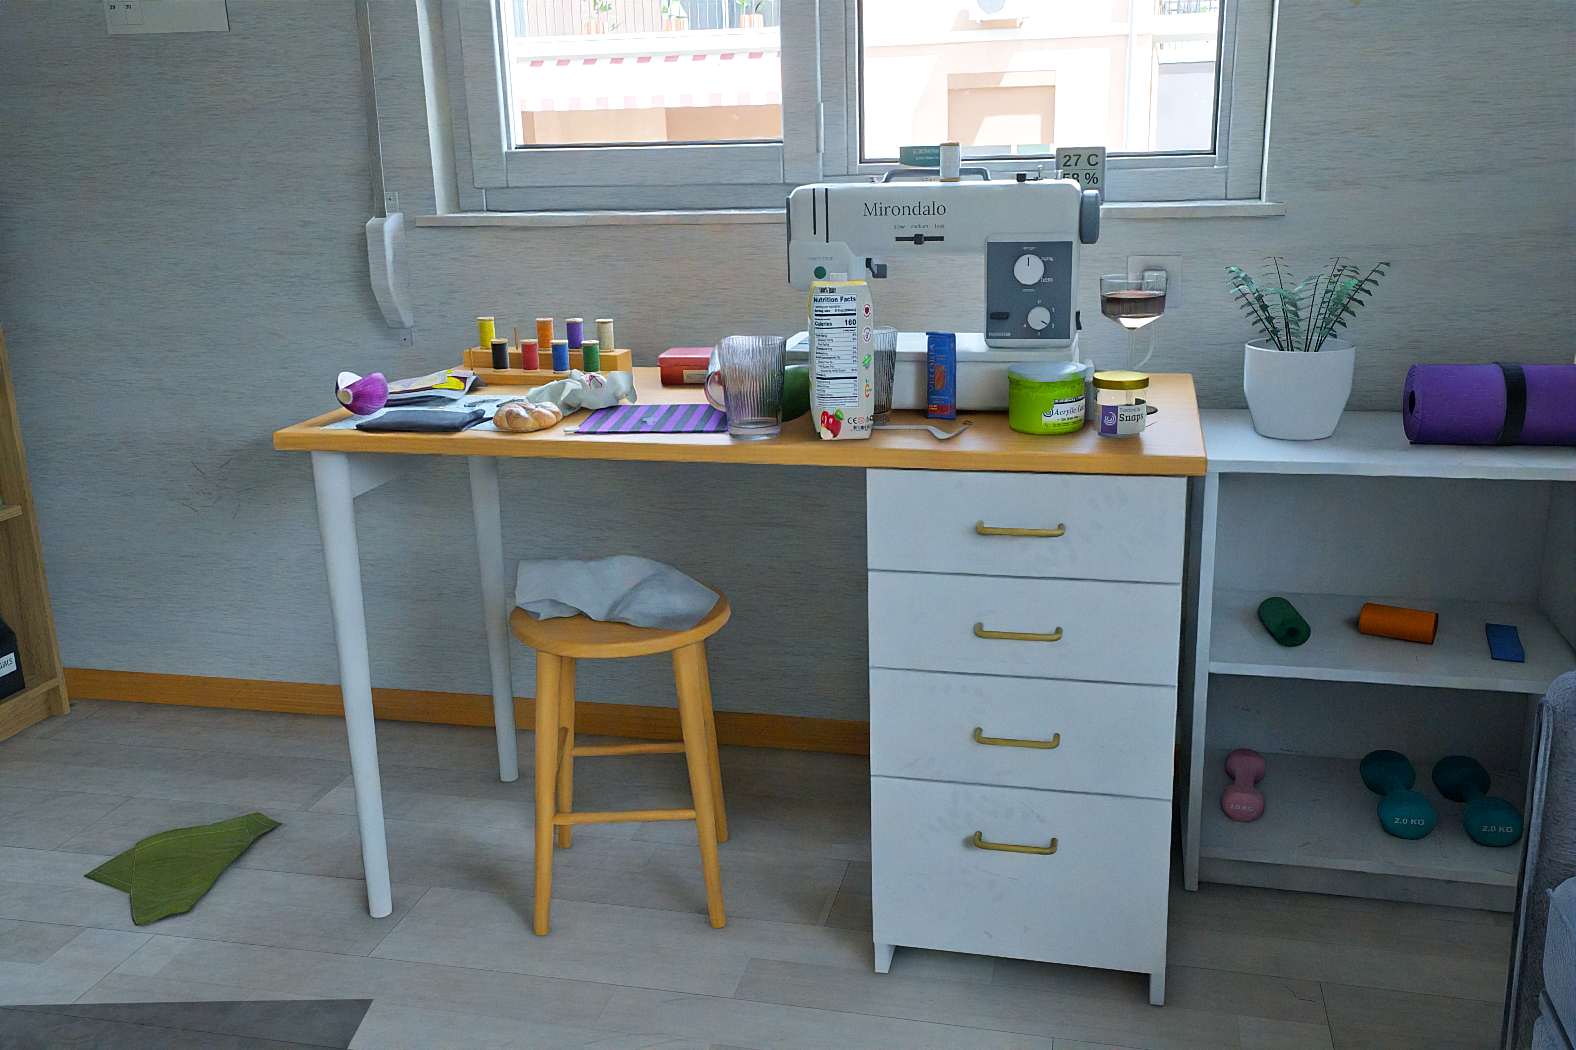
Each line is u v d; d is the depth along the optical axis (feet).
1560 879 4.510
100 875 7.409
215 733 9.137
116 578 9.501
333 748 8.856
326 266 8.545
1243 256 7.329
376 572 9.030
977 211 6.031
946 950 6.179
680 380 7.085
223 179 8.549
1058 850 5.931
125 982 6.479
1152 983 6.060
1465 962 6.349
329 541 6.401
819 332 5.624
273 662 9.393
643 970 6.426
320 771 8.541
